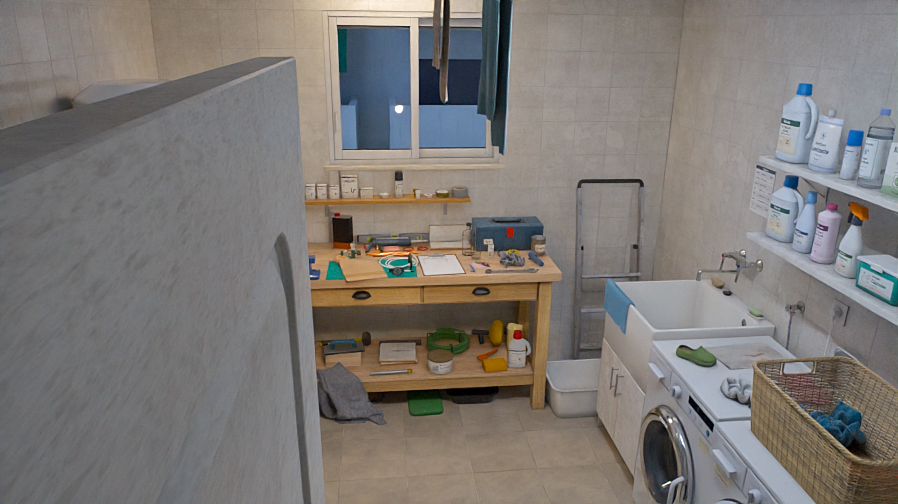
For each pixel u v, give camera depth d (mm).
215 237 292
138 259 198
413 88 3714
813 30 2613
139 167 201
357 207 3903
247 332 382
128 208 191
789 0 2761
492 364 3761
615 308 3287
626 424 3192
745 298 3176
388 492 3147
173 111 236
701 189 3590
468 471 3305
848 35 2415
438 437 3576
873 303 2007
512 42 3683
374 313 4147
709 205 3506
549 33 3689
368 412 3716
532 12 3641
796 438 2000
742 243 3191
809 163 2365
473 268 3535
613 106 3873
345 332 4169
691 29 3647
